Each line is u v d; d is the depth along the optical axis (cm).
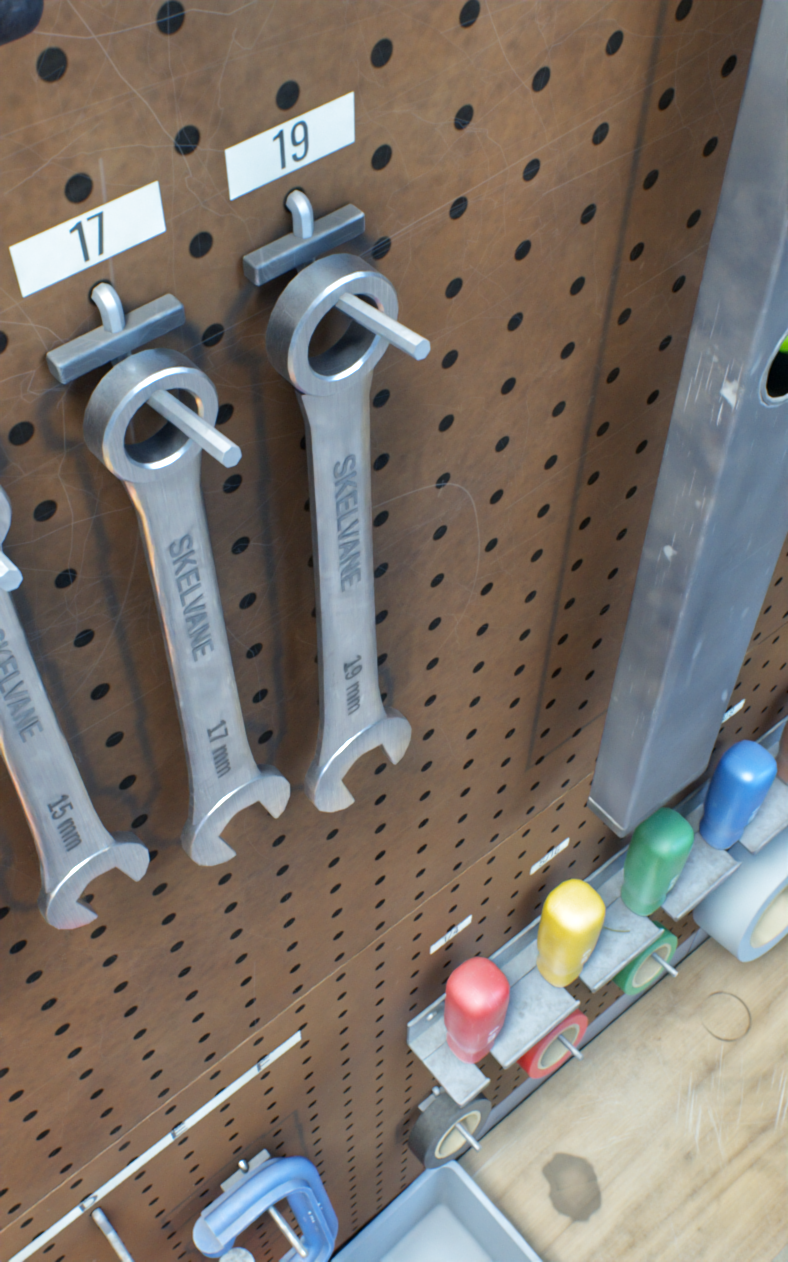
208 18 25.5
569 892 77.6
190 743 39.0
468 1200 123.8
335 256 30.7
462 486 43.1
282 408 34.4
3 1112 50.7
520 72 32.2
